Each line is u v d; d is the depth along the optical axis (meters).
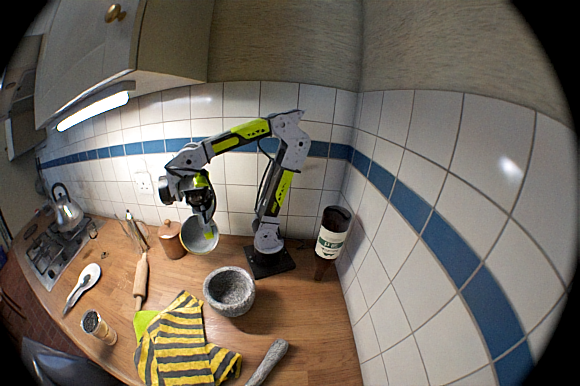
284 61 0.400
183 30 0.226
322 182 0.573
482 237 0.100
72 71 0.106
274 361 0.278
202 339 0.299
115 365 0.167
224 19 0.322
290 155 0.401
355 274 0.416
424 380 0.098
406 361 0.153
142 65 0.166
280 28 0.347
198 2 0.218
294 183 0.575
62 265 0.314
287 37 0.362
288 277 0.525
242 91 0.436
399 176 0.273
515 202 0.058
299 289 0.487
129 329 0.275
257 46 0.376
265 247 0.509
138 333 0.268
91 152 0.483
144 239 0.529
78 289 0.274
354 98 0.440
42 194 0.500
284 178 0.420
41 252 0.272
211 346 0.289
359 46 0.362
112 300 0.325
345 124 0.480
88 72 0.122
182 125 0.475
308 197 0.600
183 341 0.272
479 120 0.096
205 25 0.299
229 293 0.432
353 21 0.319
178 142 0.500
